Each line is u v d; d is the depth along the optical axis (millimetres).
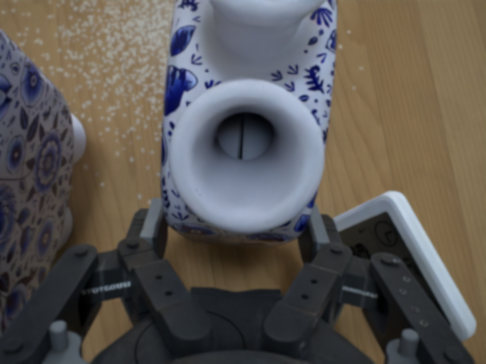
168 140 175
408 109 355
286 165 141
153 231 196
